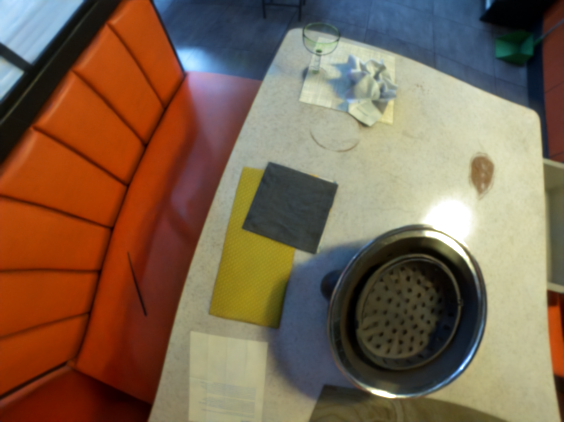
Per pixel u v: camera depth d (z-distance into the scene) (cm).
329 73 65.8
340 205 56.7
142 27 65.3
